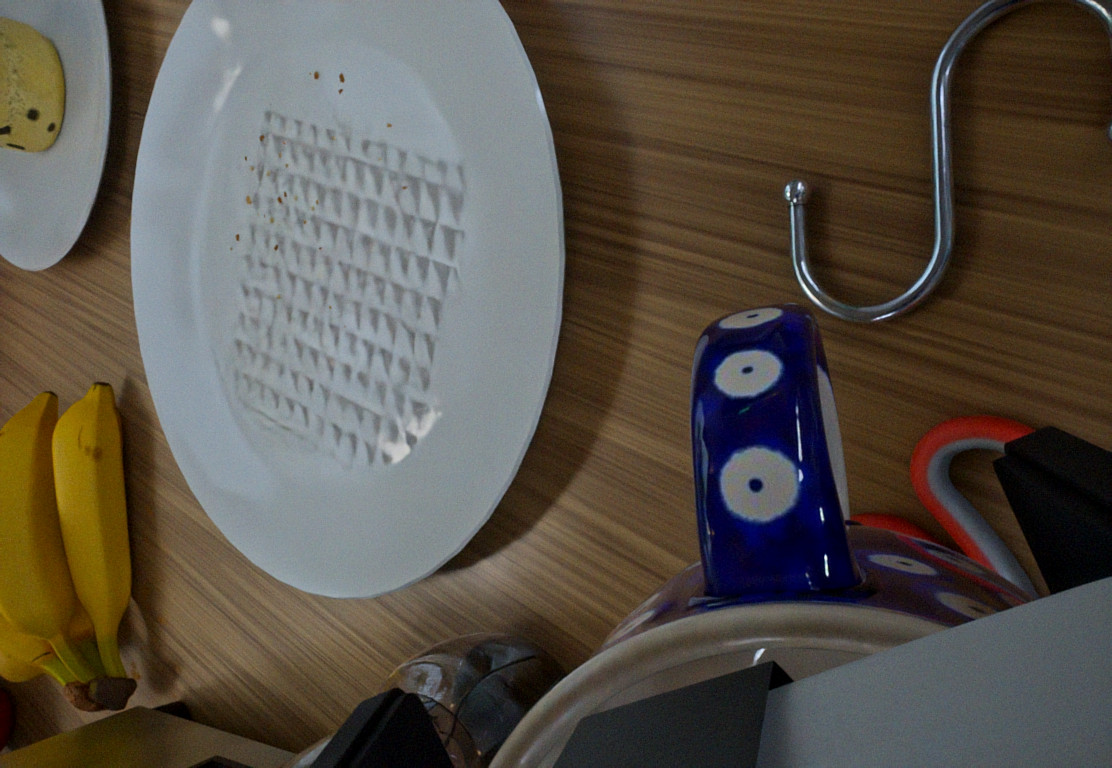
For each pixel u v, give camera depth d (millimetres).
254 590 422
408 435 336
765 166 246
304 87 357
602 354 285
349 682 382
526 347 284
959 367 218
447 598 340
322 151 354
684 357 266
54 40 487
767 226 246
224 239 402
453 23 295
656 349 272
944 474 215
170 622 474
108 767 387
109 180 478
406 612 355
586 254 286
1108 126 191
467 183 306
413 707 118
